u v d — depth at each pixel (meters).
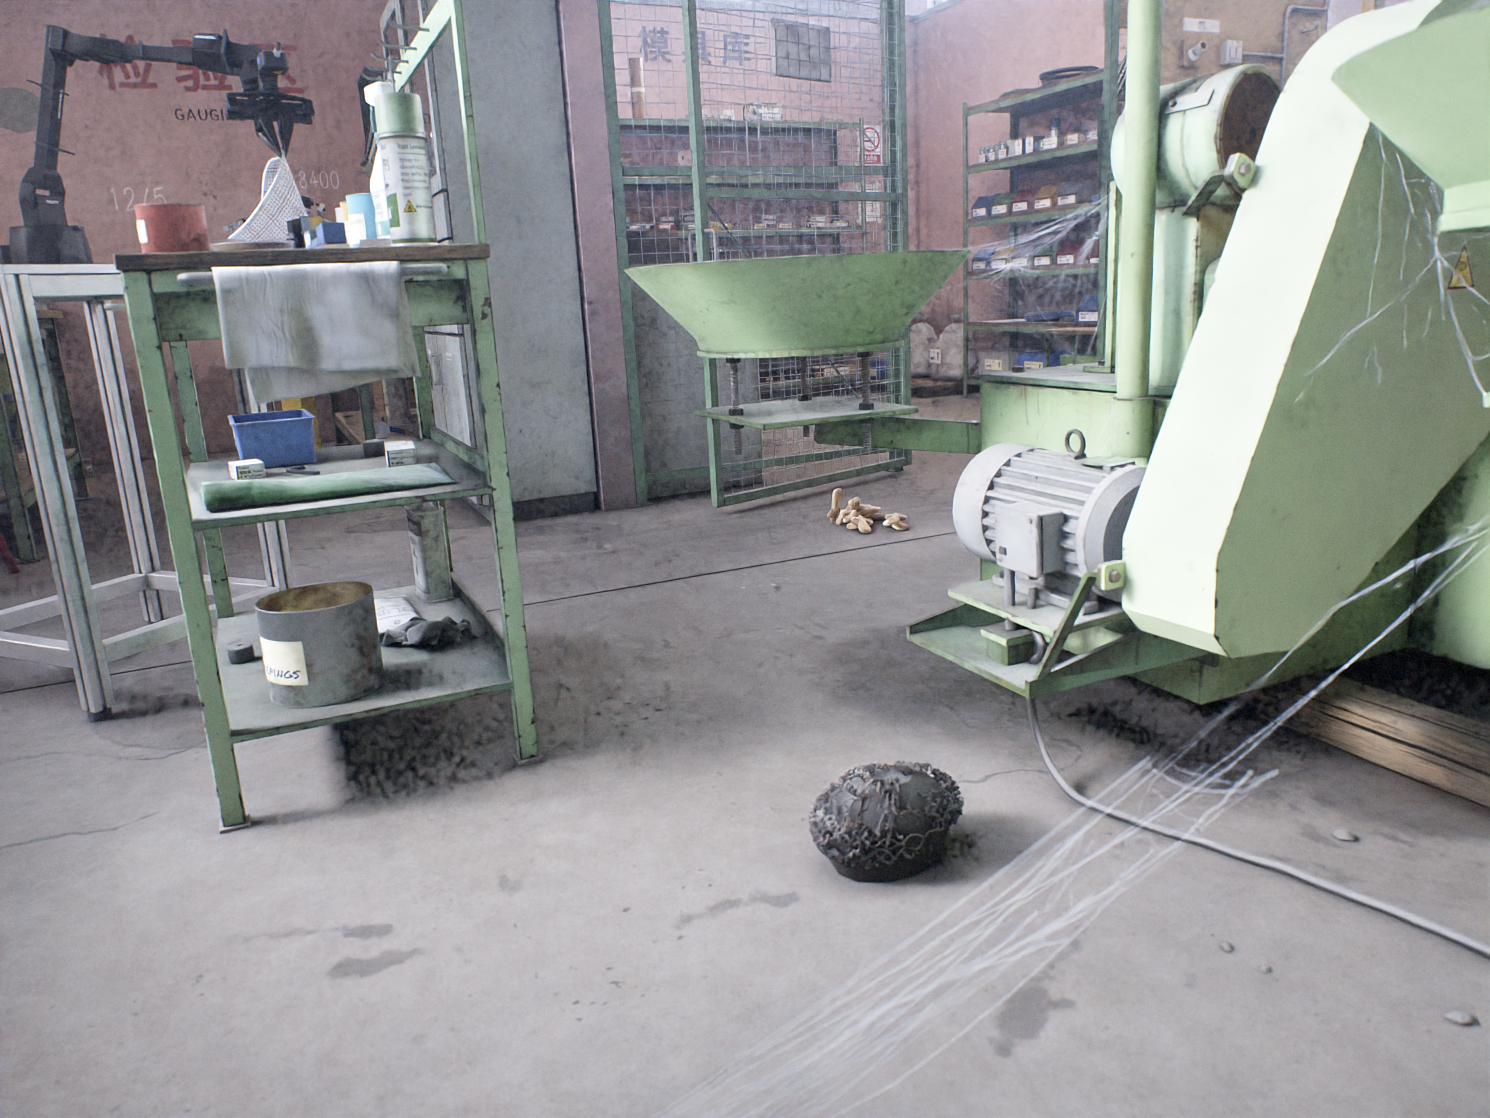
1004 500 1.541
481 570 2.933
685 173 3.551
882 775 1.344
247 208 5.641
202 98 5.461
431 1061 1.034
